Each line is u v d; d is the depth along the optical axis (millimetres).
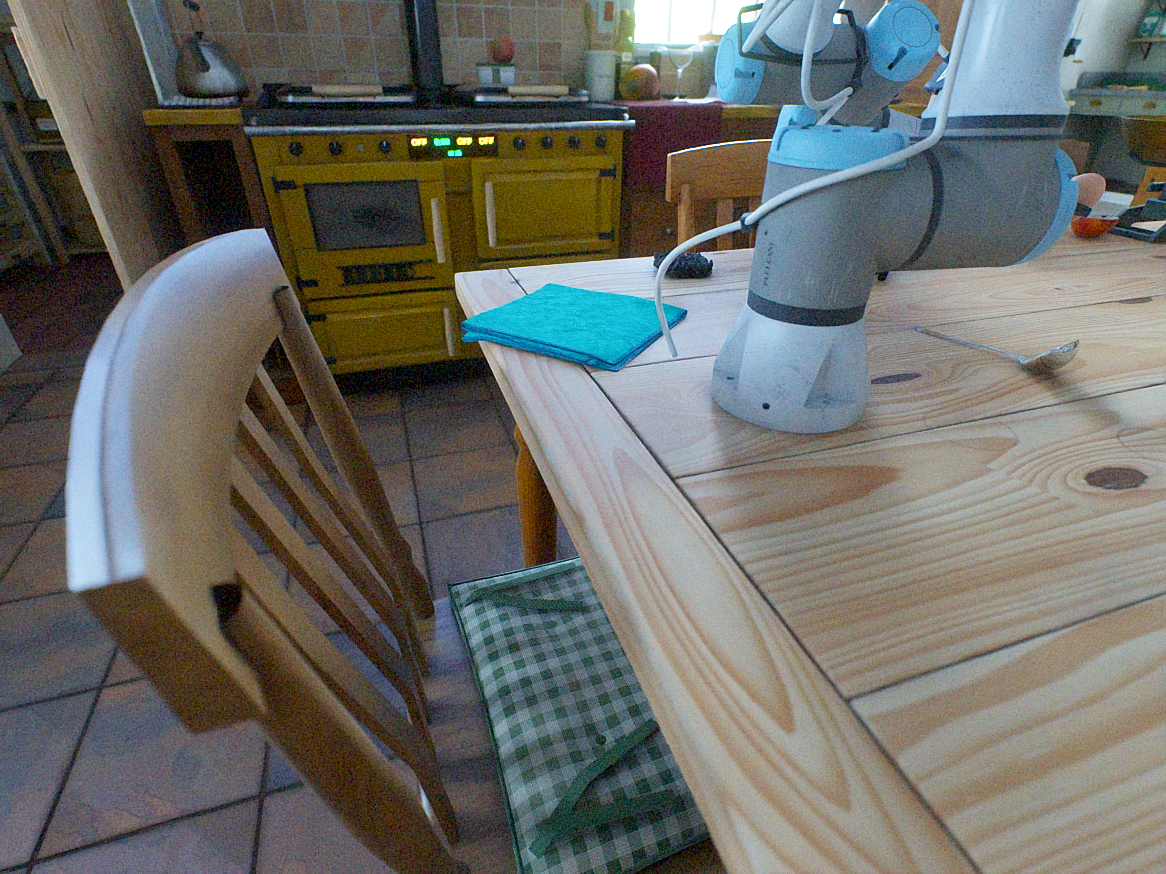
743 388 472
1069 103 4901
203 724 193
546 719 557
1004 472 424
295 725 235
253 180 1713
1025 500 397
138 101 1804
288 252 1809
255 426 401
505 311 674
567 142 1903
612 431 467
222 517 275
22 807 945
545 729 549
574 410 495
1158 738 255
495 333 622
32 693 1117
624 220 2120
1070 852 217
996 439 462
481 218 1896
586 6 2146
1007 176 408
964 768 243
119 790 969
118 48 1716
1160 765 245
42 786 973
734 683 276
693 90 2529
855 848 217
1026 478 418
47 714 1081
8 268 3429
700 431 468
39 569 1391
